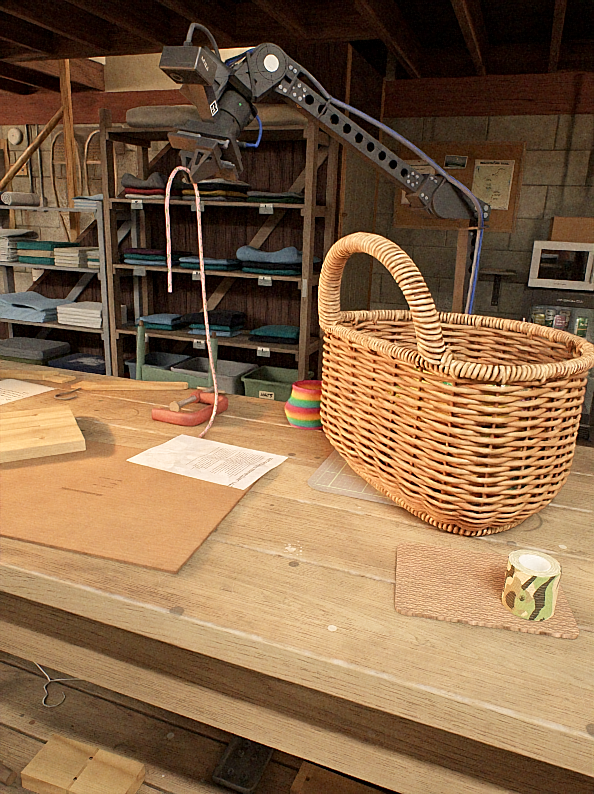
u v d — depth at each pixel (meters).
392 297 4.222
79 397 1.244
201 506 0.792
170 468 0.905
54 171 4.959
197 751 1.174
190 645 0.588
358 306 3.996
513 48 3.631
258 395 3.352
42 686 1.319
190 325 3.457
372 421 0.802
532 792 0.569
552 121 3.606
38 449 0.924
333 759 0.647
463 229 1.172
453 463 0.686
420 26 3.376
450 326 0.986
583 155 3.595
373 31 2.927
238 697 0.673
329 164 3.172
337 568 0.673
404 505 0.803
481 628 0.581
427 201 1.096
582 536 0.761
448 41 3.640
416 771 0.611
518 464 0.677
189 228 3.652
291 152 3.312
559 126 3.600
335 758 0.645
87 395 1.259
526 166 3.716
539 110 3.614
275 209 3.407
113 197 3.355
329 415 0.904
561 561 0.702
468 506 0.687
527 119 3.650
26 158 3.978
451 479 0.684
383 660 0.533
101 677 0.747
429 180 1.086
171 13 3.261
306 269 3.015
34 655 0.783
